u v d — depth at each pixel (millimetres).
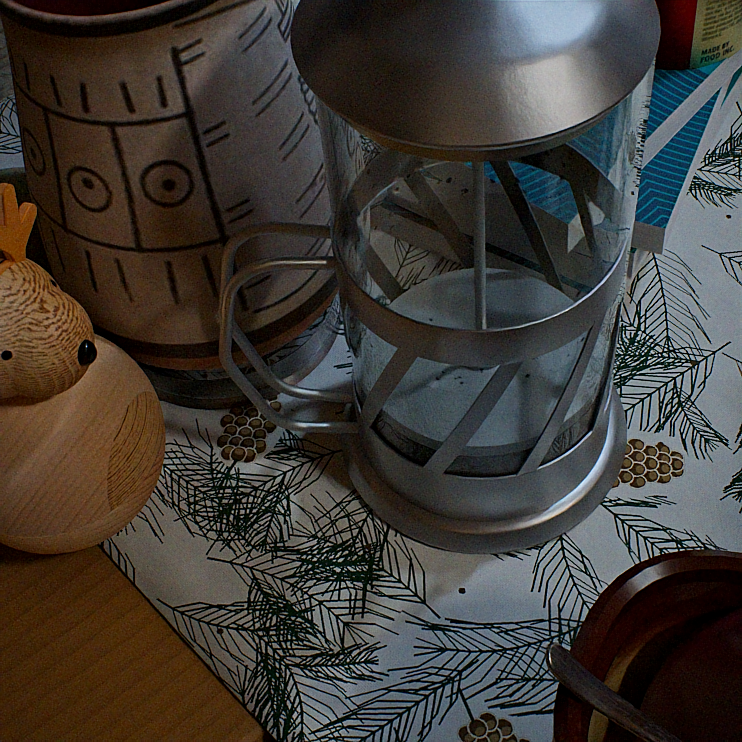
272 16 443
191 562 504
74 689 477
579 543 497
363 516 512
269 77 447
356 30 354
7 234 422
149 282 476
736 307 562
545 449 464
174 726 466
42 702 475
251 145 452
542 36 344
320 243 499
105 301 492
